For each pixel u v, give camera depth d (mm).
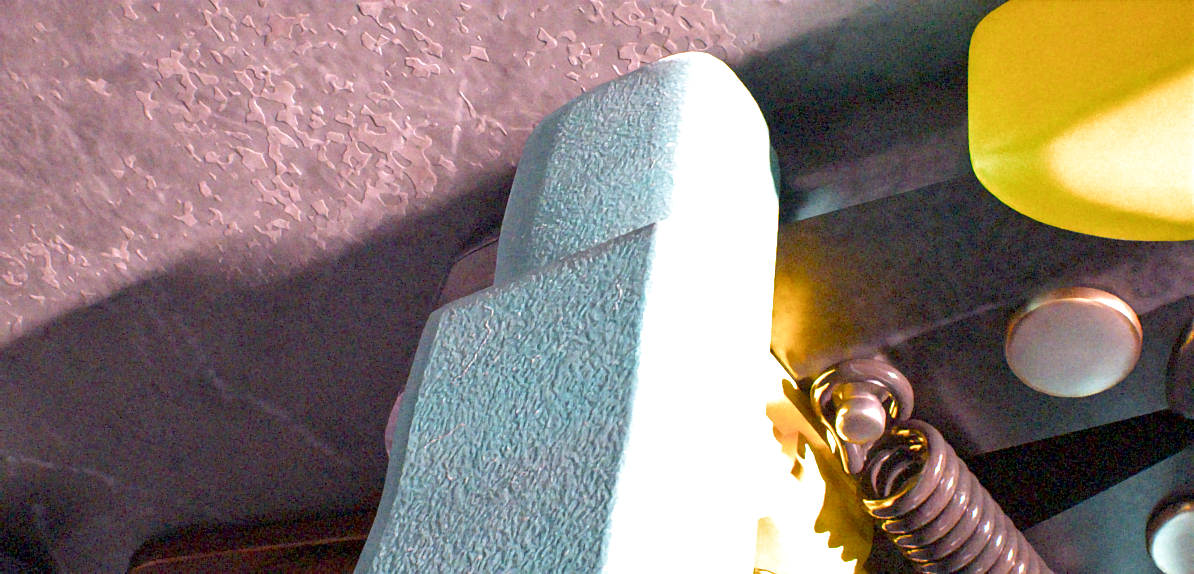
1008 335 129
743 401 104
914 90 133
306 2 143
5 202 166
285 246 163
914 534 135
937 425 139
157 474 192
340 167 155
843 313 133
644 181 119
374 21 143
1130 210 115
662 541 88
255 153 156
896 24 135
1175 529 141
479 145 151
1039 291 127
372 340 170
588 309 104
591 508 89
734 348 106
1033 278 127
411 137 151
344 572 187
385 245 161
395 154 153
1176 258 122
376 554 98
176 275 169
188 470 190
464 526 95
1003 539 138
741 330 108
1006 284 127
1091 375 130
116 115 155
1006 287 128
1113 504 142
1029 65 118
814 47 137
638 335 99
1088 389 131
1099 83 112
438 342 111
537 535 90
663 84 127
